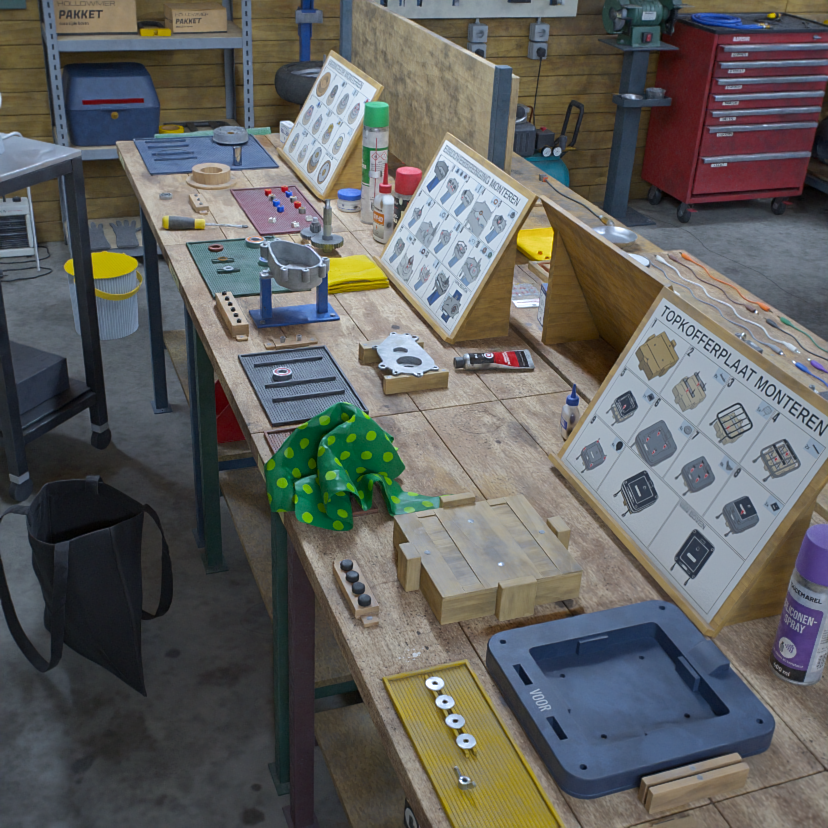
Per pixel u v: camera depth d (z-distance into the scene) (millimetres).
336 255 2492
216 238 2598
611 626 1379
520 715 1262
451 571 1436
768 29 5154
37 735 2380
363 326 2203
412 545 1467
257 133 3445
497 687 1321
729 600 1398
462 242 2211
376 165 2662
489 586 1412
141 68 4529
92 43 4238
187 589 2841
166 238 2582
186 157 3121
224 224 2651
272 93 4974
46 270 4657
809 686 1345
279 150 3196
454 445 1810
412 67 2885
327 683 2198
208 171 2984
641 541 1555
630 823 1149
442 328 2170
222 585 2862
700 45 5192
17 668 2557
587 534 1605
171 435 3515
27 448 3404
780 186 5605
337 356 2079
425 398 1949
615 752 1194
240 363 2033
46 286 4509
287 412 1874
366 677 1321
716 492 1469
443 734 1242
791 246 5382
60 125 4337
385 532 1585
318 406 1899
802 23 5424
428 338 2169
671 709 1290
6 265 4684
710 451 1499
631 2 5092
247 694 2520
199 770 2317
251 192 2902
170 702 2486
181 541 3021
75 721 2421
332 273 2373
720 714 1279
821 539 1269
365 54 3229
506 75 2335
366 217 2730
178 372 3318
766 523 1386
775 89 5316
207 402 2684
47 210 4874
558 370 2080
